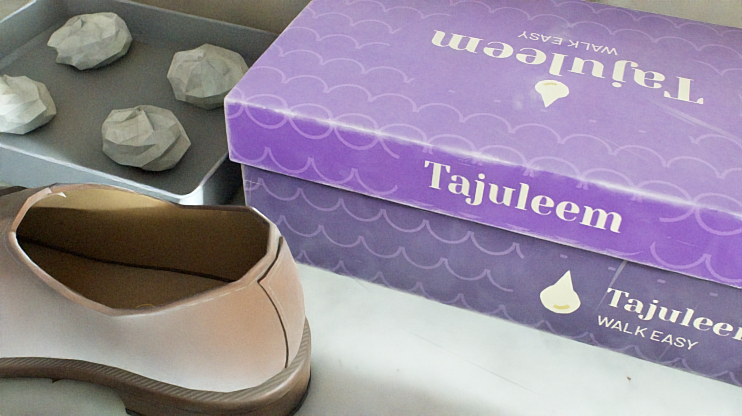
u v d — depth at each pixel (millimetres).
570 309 373
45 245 409
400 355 377
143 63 574
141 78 558
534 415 353
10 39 568
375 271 405
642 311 358
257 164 377
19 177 455
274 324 303
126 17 593
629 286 350
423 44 400
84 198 351
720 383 370
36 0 583
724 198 310
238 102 356
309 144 357
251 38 561
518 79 376
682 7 474
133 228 361
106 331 306
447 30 412
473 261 375
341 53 390
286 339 313
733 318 341
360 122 344
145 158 451
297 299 314
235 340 296
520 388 364
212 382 312
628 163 326
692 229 314
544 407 357
